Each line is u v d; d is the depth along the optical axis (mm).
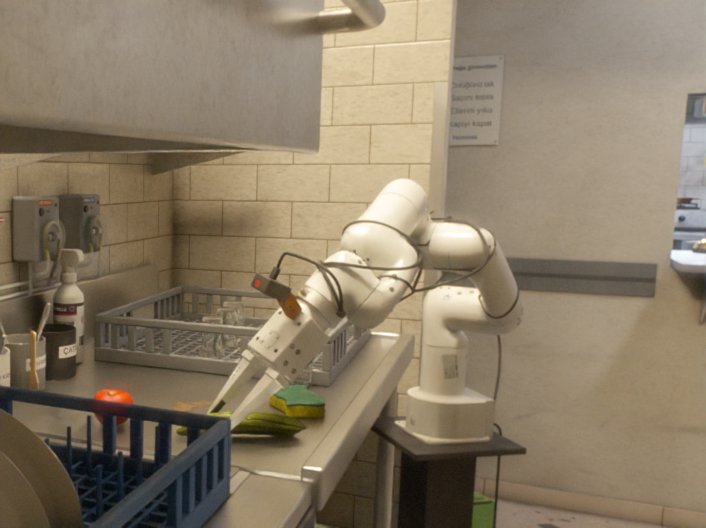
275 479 1052
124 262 2062
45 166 1692
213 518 932
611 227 2891
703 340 2809
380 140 2051
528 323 3052
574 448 3035
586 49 2856
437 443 1466
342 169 2103
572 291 2967
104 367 1644
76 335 1659
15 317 1587
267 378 1173
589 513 3034
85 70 450
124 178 2031
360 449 2175
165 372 1603
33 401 1091
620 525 2930
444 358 1478
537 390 3067
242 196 2234
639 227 2852
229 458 975
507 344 3094
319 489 1043
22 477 635
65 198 1728
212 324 1580
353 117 2074
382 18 874
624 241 2878
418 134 2009
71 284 1659
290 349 1168
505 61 2975
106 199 1950
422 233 1329
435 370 1489
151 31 524
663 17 2744
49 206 1596
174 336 1900
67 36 430
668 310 2845
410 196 1287
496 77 2990
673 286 2829
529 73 2945
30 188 1646
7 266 1589
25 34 394
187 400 1405
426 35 1972
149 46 523
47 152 1138
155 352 1647
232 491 1013
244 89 703
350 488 2202
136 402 1392
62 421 1285
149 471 1023
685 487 2890
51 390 1469
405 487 1571
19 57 391
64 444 1086
